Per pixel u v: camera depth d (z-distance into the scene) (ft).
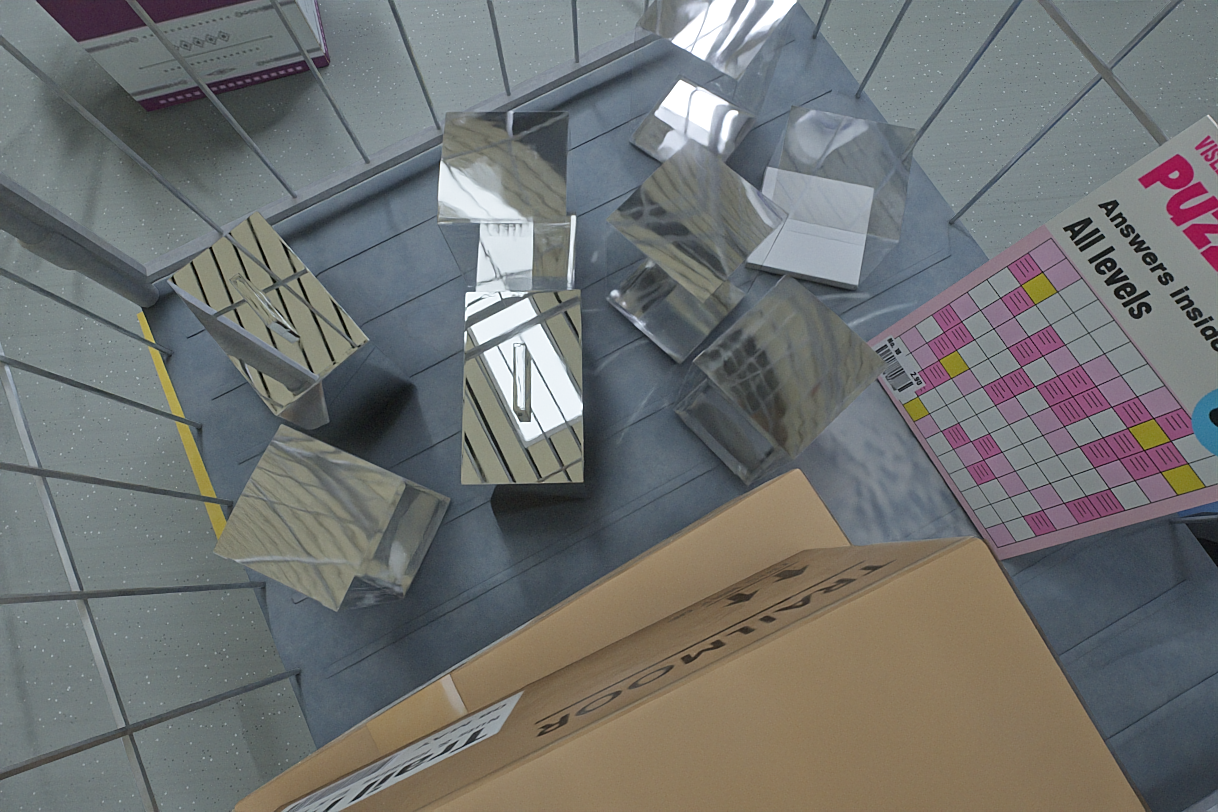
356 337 1.680
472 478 1.590
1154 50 2.915
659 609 1.218
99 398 2.704
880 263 2.122
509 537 1.965
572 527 1.966
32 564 2.561
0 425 2.691
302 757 2.378
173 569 2.541
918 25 2.980
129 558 2.555
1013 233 2.744
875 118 2.239
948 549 0.668
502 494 1.821
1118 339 1.534
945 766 0.616
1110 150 2.814
